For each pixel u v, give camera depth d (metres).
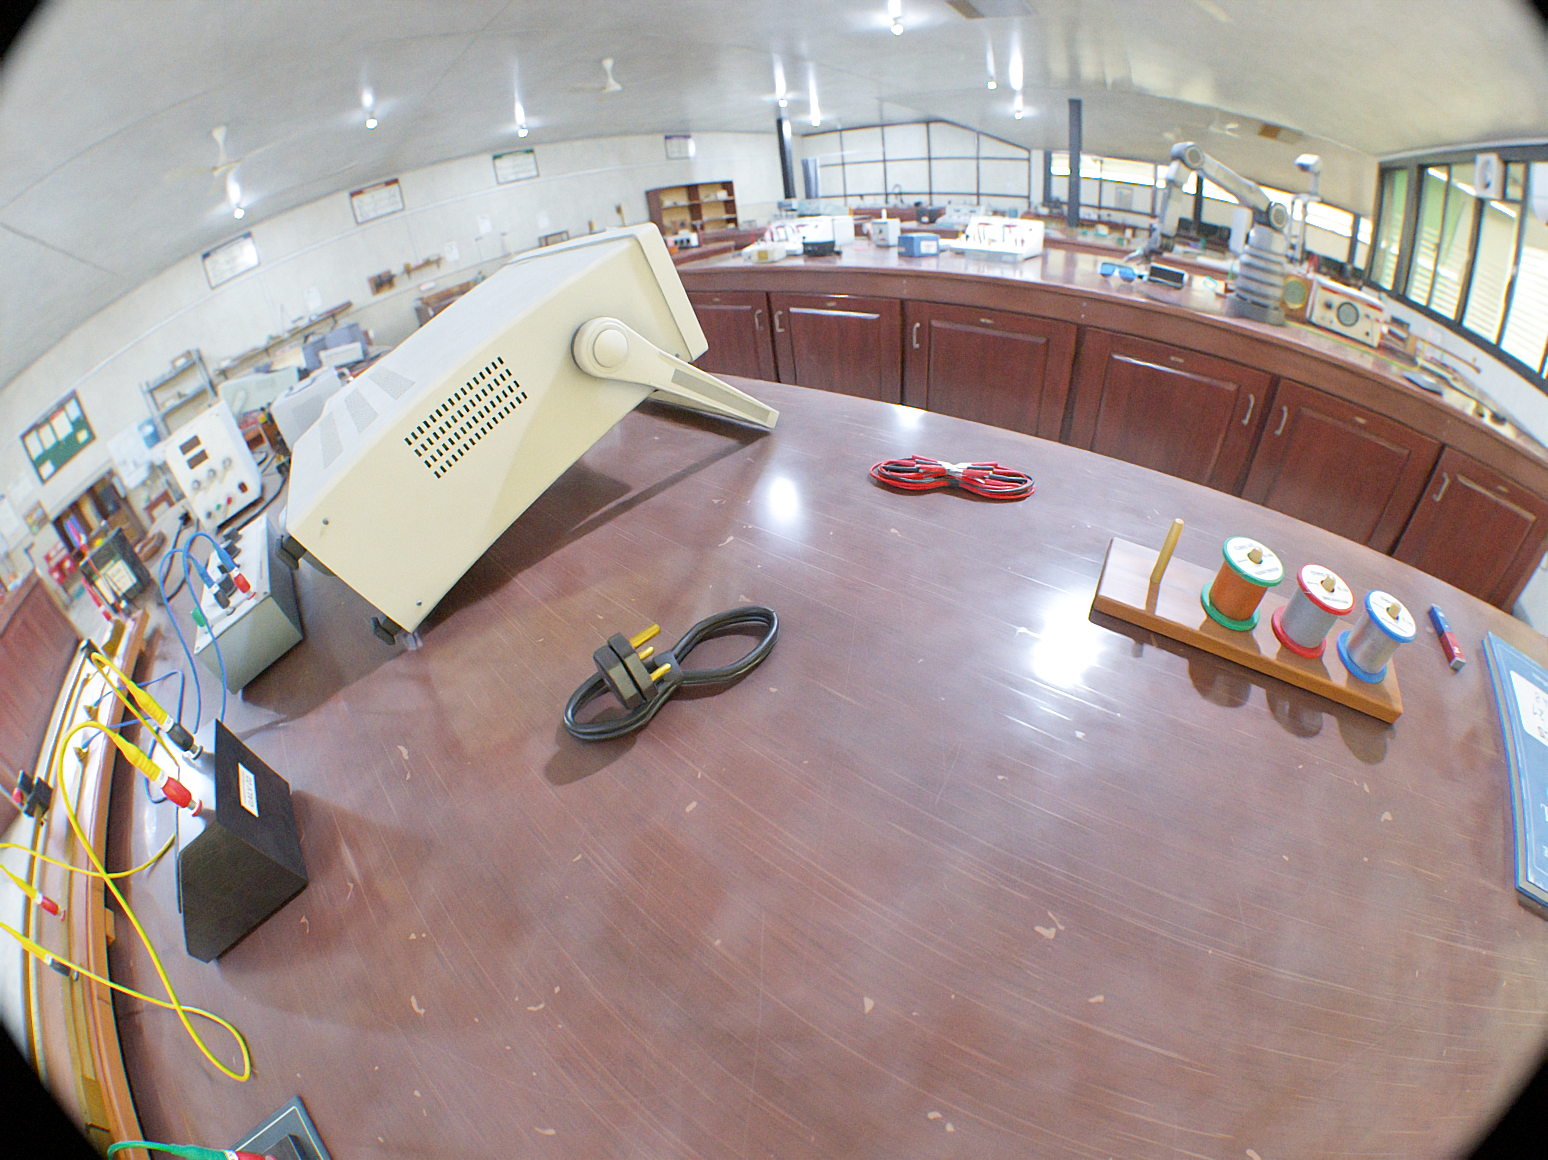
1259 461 1.162
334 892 0.188
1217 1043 0.102
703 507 0.477
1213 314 1.083
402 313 5.898
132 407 2.921
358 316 5.364
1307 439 1.019
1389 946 0.088
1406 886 0.105
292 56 1.225
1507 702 0.126
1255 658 0.248
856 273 1.749
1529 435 0.465
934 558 0.386
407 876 0.205
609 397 0.436
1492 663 0.161
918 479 0.465
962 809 0.229
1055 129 6.778
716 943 0.188
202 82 0.840
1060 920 0.174
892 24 3.331
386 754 0.273
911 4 2.816
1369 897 0.115
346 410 0.396
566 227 7.511
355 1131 0.079
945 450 0.521
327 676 0.332
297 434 0.892
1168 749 0.229
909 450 0.527
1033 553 0.377
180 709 0.290
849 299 1.818
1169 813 0.200
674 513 0.474
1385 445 0.831
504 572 0.428
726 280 2.134
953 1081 0.127
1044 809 0.220
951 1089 0.124
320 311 4.871
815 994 0.166
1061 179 8.234
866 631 0.335
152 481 3.402
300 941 0.157
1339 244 5.080
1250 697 0.239
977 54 4.089
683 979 0.174
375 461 0.294
